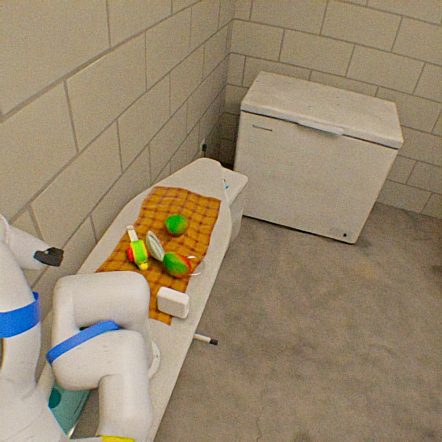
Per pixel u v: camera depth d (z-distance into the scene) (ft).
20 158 2.487
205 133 7.568
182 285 3.307
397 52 6.773
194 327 3.029
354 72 7.288
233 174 6.829
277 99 6.566
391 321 6.663
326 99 6.838
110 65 3.316
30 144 2.554
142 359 1.910
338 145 6.434
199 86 6.283
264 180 7.387
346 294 7.032
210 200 4.184
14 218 2.593
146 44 3.902
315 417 5.264
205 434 4.941
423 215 9.101
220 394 5.397
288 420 5.200
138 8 3.478
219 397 5.361
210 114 7.546
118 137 3.924
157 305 3.125
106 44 3.146
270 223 8.256
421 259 7.938
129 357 1.854
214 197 4.219
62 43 2.560
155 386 2.618
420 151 8.019
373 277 7.415
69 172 3.170
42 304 3.236
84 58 2.892
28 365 1.161
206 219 3.959
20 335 1.114
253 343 6.088
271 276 7.171
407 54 6.740
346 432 5.126
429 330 6.581
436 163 8.092
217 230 3.862
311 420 5.226
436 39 6.396
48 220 3.033
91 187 3.632
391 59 6.898
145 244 3.373
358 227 7.534
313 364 5.907
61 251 2.038
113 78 3.442
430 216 9.088
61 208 3.189
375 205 9.161
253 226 8.128
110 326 1.974
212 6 5.685
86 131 3.253
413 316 6.788
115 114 3.696
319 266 7.485
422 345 6.332
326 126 6.154
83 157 3.334
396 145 6.104
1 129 2.227
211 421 5.085
